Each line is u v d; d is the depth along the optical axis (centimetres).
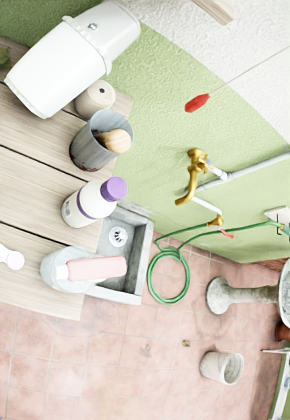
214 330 181.7
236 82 55.7
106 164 53.5
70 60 37.3
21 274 42.7
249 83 54.9
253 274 221.1
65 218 48.0
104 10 36.7
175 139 81.6
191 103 55.2
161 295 162.1
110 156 47.8
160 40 48.9
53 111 44.8
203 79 57.3
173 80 59.4
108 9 36.8
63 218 48.8
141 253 140.6
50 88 38.3
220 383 175.2
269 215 115.2
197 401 159.5
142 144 87.1
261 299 153.3
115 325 140.6
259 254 181.7
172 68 55.9
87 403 118.8
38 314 118.7
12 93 47.5
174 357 157.3
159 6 40.7
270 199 105.0
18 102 48.0
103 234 142.9
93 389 123.3
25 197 46.0
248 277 216.0
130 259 147.4
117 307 143.9
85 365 125.0
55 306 44.8
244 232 145.8
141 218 144.8
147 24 45.3
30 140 48.4
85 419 114.9
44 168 49.2
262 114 63.2
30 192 46.7
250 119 66.2
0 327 106.1
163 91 63.5
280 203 106.3
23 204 45.5
